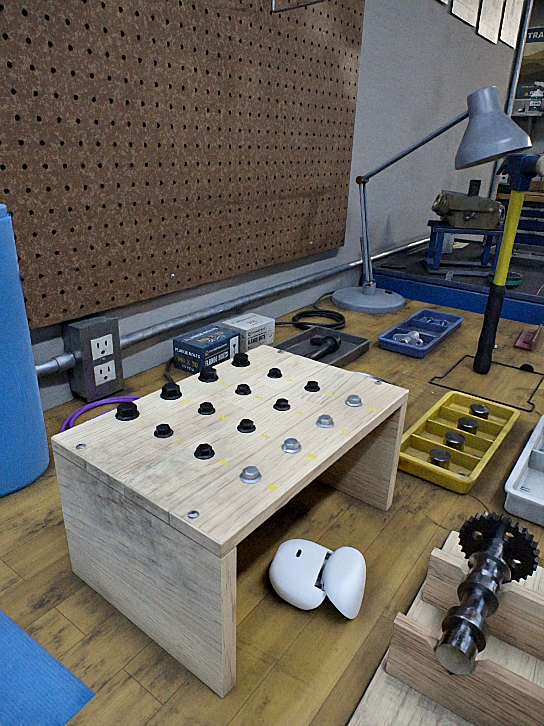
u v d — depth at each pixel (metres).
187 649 0.353
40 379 0.693
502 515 0.393
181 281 0.828
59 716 0.330
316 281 1.216
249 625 0.397
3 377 0.490
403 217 1.530
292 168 0.989
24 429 0.524
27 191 0.614
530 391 0.799
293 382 0.489
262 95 0.868
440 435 0.656
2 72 0.539
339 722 0.333
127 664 0.365
